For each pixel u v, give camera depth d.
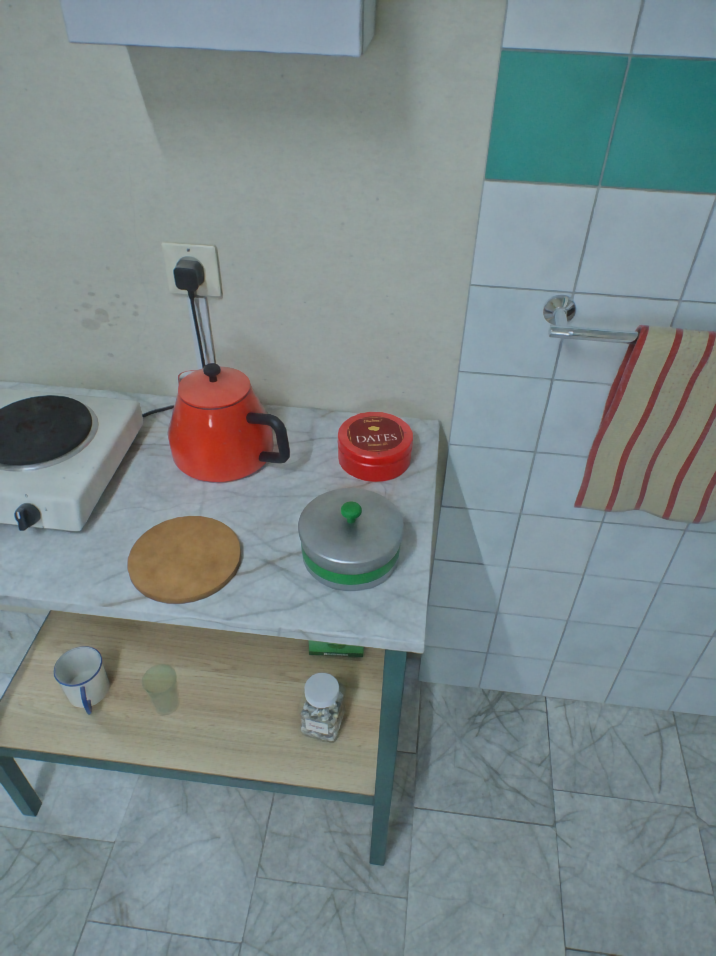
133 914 1.346
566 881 1.404
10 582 0.922
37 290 1.138
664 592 1.413
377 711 1.339
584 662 1.597
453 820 1.487
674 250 0.961
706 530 1.289
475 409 1.175
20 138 0.980
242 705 1.343
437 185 0.952
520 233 0.971
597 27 0.805
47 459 1.001
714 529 1.285
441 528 1.369
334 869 1.411
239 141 0.946
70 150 0.982
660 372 0.985
